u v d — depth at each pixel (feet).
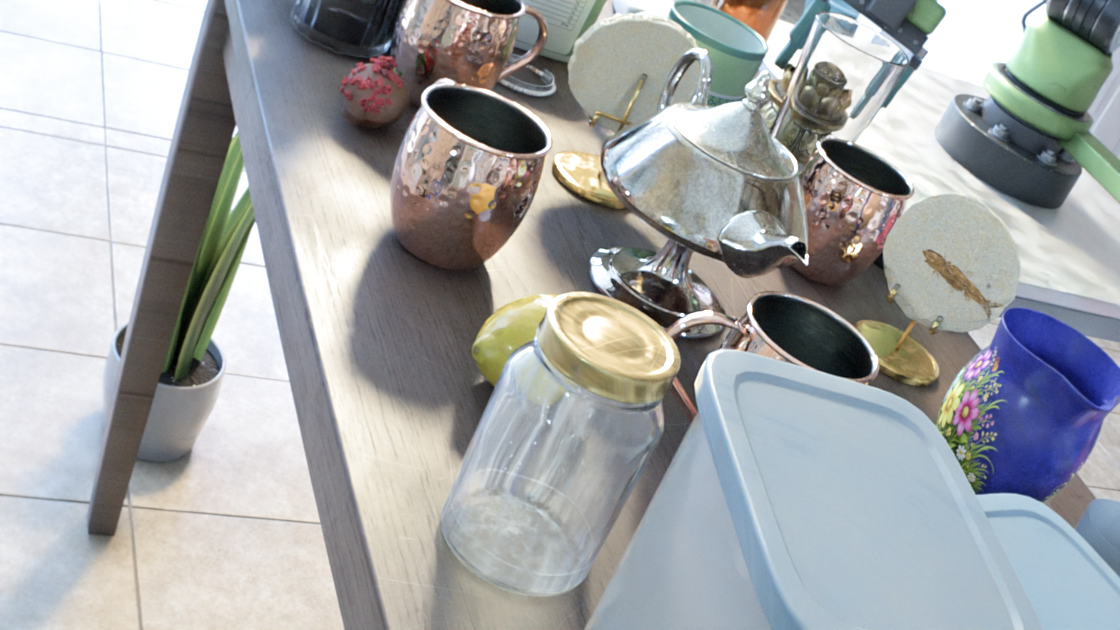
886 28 4.085
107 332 6.331
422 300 2.745
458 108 2.894
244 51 3.305
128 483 5.240
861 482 1.652
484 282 2.900
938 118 5.365
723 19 3.894
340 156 3.065
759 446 1.618
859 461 1.689
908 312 3.357
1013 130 4.969
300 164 2.962
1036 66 4.866
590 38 3.290
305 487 6.102
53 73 7.930
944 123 5.093
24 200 6.842
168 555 5.440
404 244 2.848
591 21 4.015
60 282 6.464
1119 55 11.153
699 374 1.719
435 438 2.416
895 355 3.422
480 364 2.508
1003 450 2.837
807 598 1.413
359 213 2.905
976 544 1.654
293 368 3.061
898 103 5.288
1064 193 5.051
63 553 5.208
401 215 2.797
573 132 3.711
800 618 1.383
